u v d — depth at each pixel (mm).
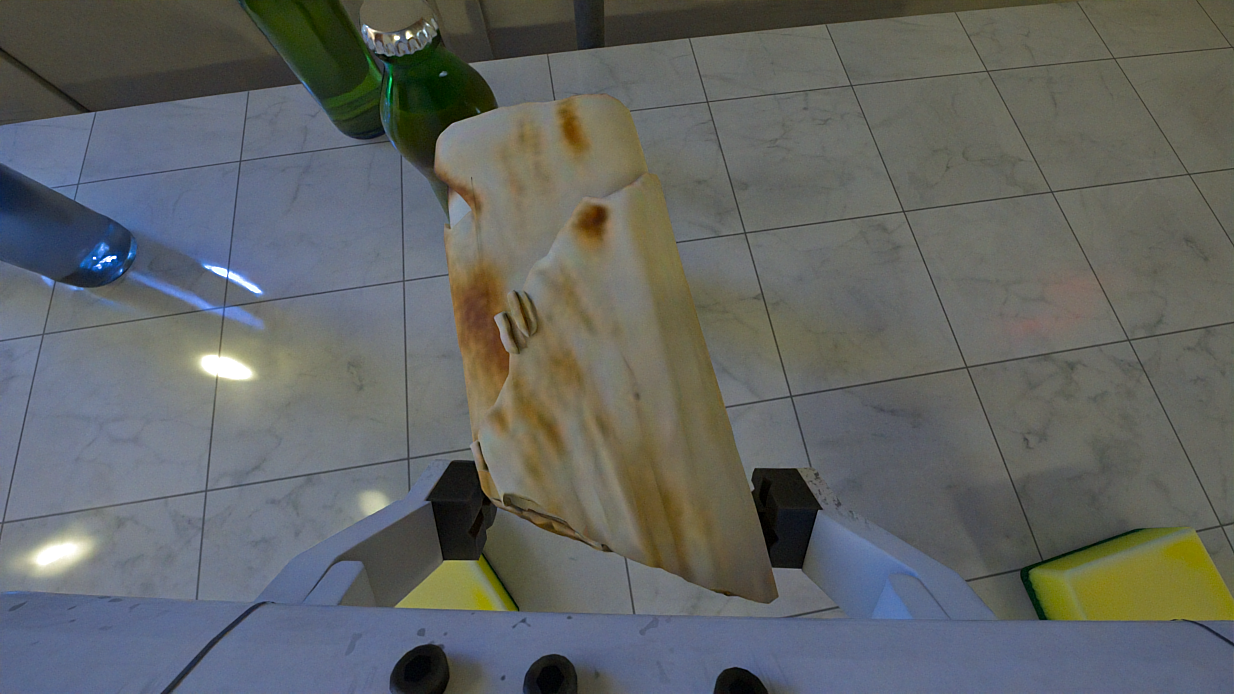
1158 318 291
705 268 297
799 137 330
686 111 336
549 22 735
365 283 291
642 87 342
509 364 86
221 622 52
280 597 63
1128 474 261
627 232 90
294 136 326
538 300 88
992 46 361
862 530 80
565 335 85
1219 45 366
